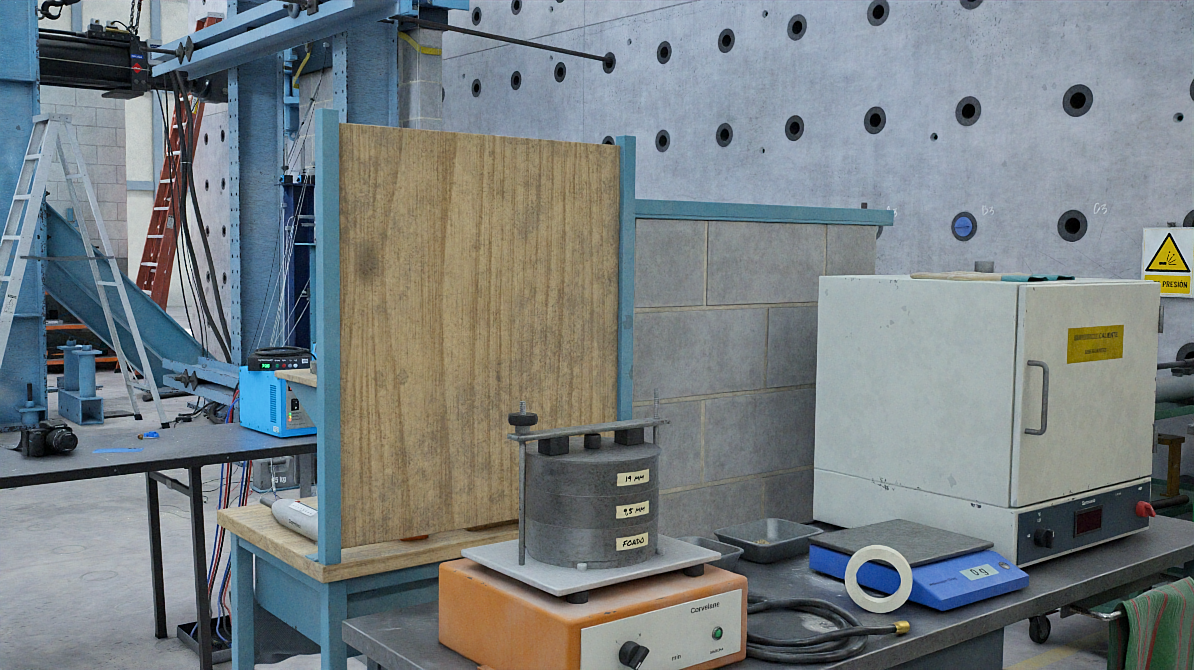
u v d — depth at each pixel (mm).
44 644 3909
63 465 3356
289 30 6269
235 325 7353
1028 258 4715
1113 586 2204
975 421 2199
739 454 2608
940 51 5011
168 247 11471
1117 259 4418
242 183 7314
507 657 1601
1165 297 4278
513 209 2095
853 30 5382
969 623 1903
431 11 6168
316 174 1863
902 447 2337
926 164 5090
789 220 2651
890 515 2367
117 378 11388
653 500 1667
